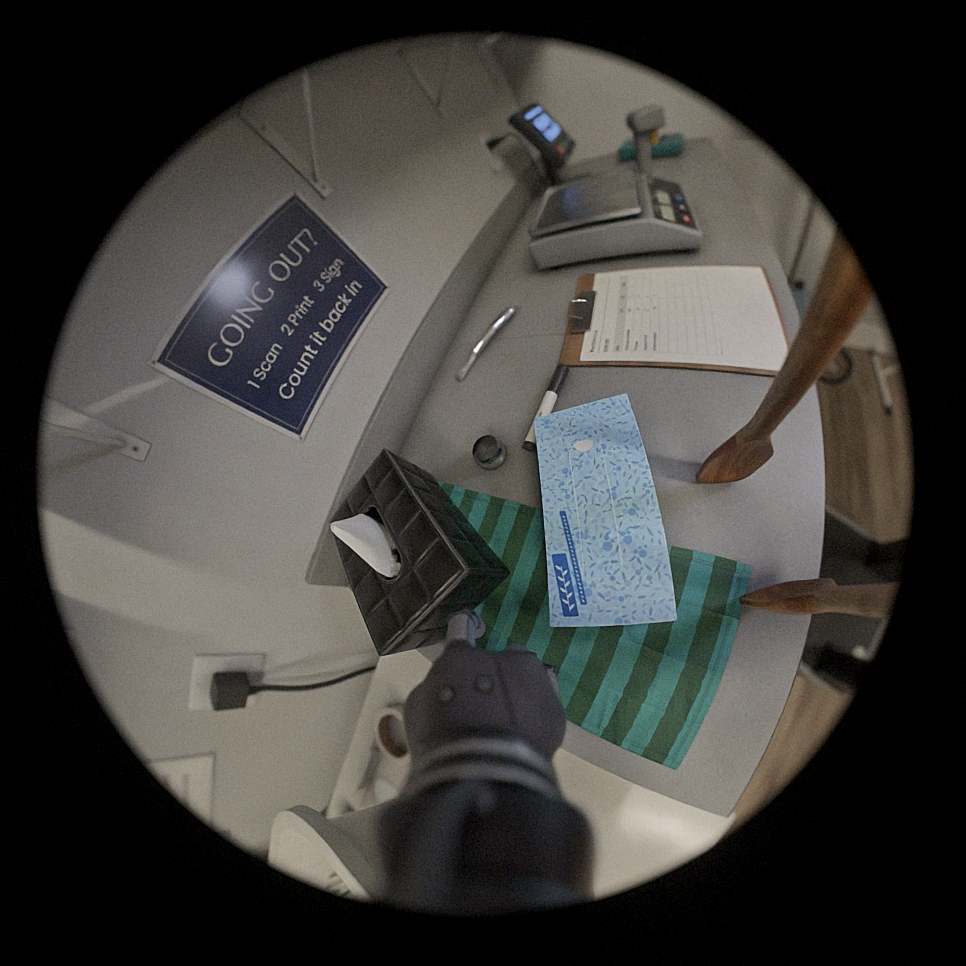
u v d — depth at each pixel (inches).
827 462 24.65
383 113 10.51
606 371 12.97
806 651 15.34
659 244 12.55
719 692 6.06
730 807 3.84
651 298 12.64
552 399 13.49
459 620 6.82
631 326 12.78
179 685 8.61
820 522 5.88
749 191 17.76
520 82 17.00
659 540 7.81
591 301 14.58
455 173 17.16
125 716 5.71
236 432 11.03
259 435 12.04
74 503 5.10
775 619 5.91
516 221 24.49
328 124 8.62
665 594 7.12
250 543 12.36
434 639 11.19
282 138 7.31
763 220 19.83
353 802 12.69
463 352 19.77
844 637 13.11
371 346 16.35
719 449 6.49
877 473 18.85
